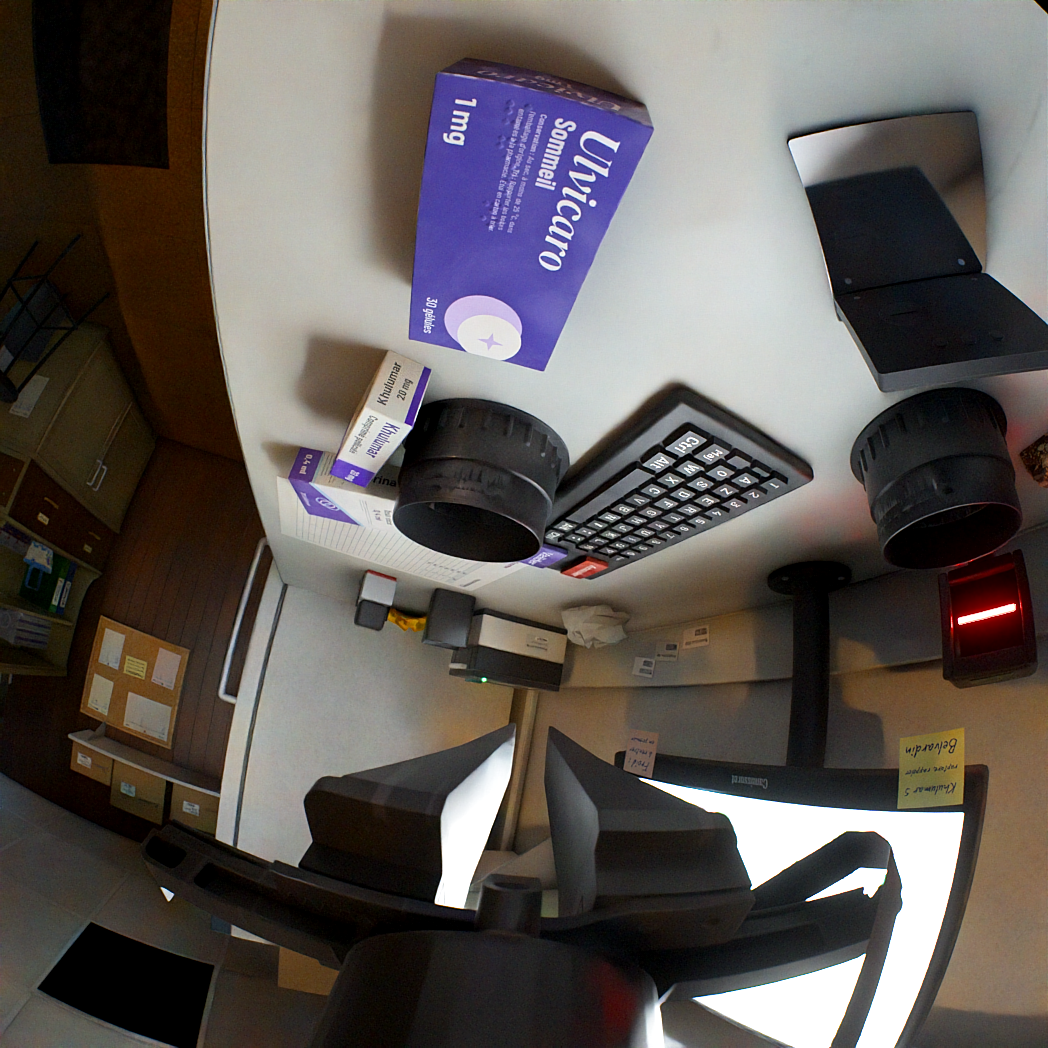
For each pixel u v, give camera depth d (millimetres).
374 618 667
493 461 258
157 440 2303
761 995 200
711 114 91
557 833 105
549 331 166
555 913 589
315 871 68
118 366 1616
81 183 668
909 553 224
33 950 406
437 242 132
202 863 66
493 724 1102
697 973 55
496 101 82
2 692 1102
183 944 982
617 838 68
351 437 245
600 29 72
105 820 1540
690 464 258
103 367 1431
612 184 103
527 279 143
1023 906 103
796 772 281
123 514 2075
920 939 121
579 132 89
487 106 84
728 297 162
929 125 55
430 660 1086
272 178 130
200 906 60
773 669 495
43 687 1587
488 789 108
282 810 829
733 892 56
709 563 440
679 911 54
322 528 537
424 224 125
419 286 152
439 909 61
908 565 221
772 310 160
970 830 132
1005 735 210
